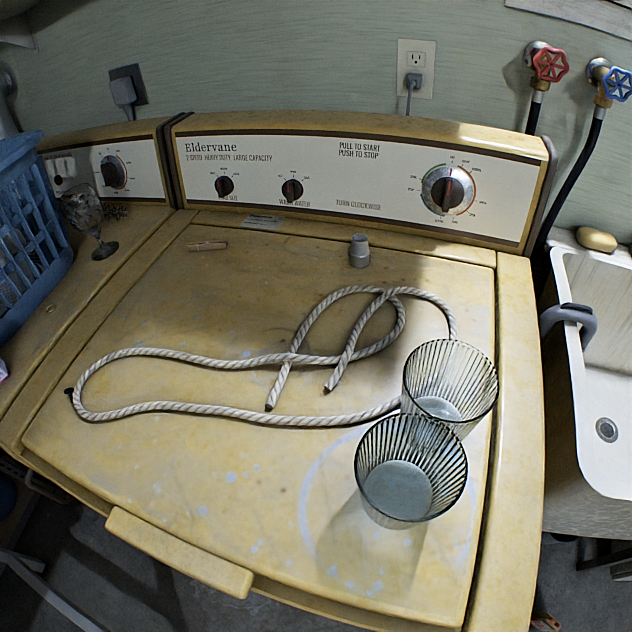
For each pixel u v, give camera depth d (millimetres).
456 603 251
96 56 680
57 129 896
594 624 768
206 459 354
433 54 533
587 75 449
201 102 740
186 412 392
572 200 646
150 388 415
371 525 304
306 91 664
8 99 824
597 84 452
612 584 842
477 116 598
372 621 266
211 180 641
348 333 453
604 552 924
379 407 373
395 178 538
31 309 520
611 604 796
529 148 448
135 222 683
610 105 433
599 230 641
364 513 312
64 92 781
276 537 301
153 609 927
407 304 480
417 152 501
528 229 514
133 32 619
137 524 308
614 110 475
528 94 528
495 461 337
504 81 528
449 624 241
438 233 573
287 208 633
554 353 584
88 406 400
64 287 564
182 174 650
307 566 283
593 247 636
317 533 303
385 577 273
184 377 423
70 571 984
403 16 497
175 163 637
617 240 662
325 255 557
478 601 251
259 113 586
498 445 346
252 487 334
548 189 460
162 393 410
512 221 516
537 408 368
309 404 392
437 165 503
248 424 379
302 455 354
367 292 499
